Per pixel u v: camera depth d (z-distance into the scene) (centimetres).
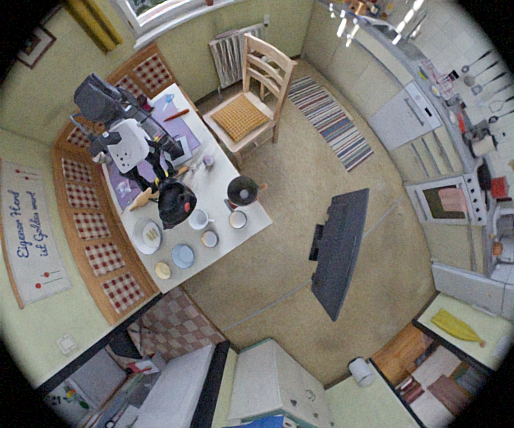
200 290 147.2
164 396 76.3
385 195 150.4
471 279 78.5
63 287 42.3
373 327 144.3
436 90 59.3
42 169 50.6
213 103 154.4
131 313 75.2
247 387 86.4
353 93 135.0
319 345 144.1
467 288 84.4
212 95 152.6
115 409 64.1
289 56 147.4
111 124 23.9
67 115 57.7
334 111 153.3
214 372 98.0
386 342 142.7
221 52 100.4
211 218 73.9
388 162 151.8
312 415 66.8
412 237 148.4
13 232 25.1
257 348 133.0
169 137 59.4
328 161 151.7
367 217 149.5
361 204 92.6
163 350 143.5
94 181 98.7
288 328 145.4
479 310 66.7
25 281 24.1
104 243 82.6
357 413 78.6
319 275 125.0
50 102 40.6
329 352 143.4
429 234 140.7
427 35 48.4
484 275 65.2
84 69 44.8
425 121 82.0
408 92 79.8
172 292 147.0
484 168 56.4
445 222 104.5
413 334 142.3
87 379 79.4
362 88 120.3
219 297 146.9
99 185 103.6
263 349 127.5
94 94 15.8
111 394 89.8
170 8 48.5
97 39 35.0
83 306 47.8
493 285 50.8
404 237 148.5
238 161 126.3
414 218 149.3
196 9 57.0
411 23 51.2
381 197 150.3
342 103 154.5
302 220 149.6
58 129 58.2
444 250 117.1
